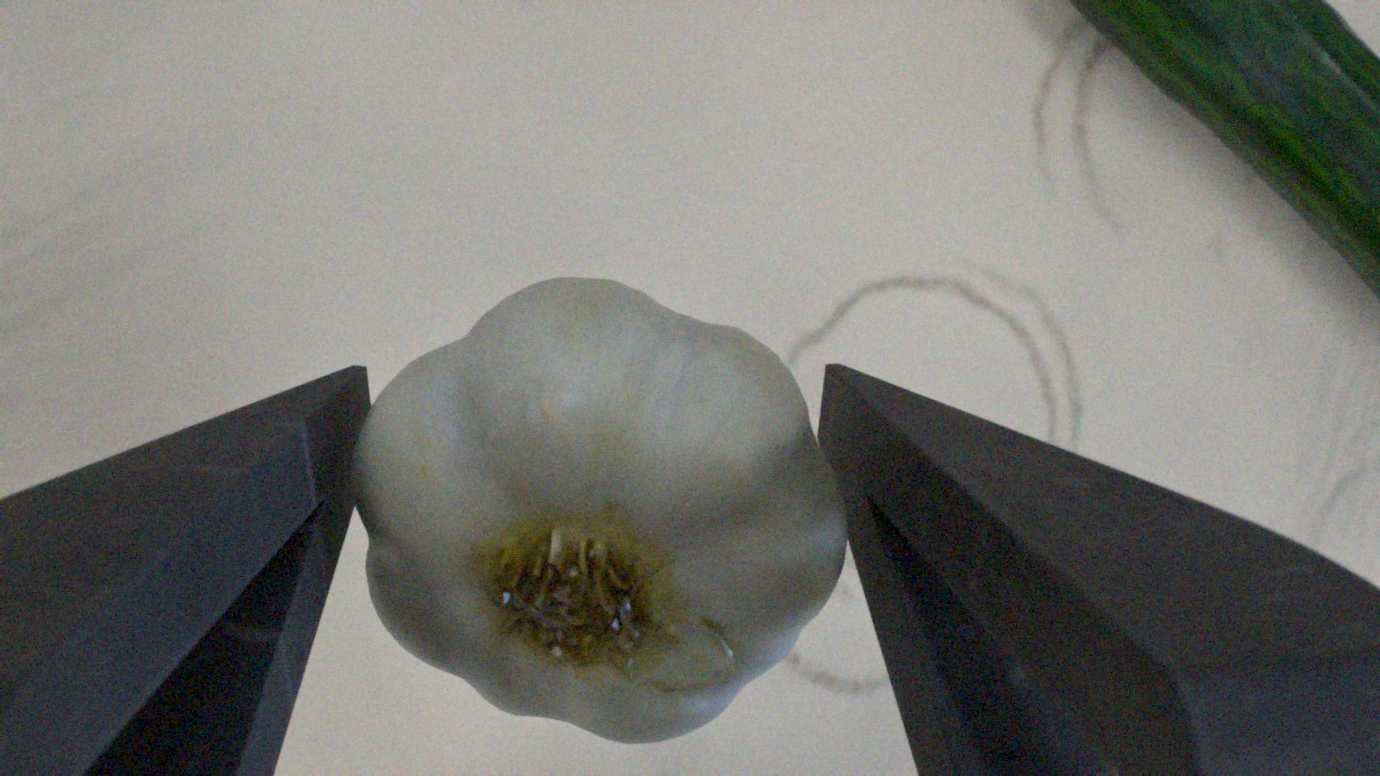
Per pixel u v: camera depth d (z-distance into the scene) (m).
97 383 0.234
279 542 0.117
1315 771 0.072
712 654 0.125
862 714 0.292
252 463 0.110
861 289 0.286
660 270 0.269
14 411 0.229
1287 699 0.073
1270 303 0.325
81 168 0.231
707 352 0.120
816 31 0.278
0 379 0.228
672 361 0.120
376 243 0.249
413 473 0.123
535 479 0.118
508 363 0.118
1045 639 0.091
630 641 0.123
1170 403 0.316
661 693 0.129
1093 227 0.306
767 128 0.276
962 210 0.293
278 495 0.116
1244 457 0.325
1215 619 0.081
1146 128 0.309
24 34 0.226
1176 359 0.316
